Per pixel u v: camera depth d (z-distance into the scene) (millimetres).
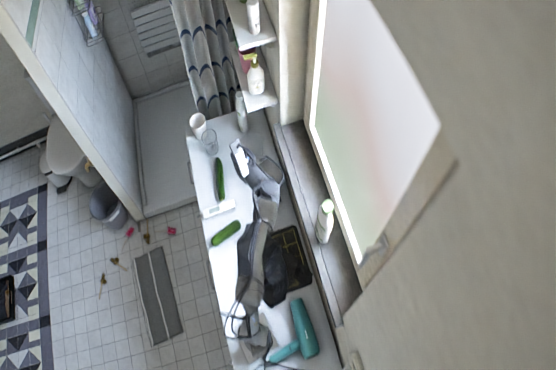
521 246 294
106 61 2262
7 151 2687
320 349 1354
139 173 2579
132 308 2253
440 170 555
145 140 2729
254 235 1018
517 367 323
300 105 1413
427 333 541
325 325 1392
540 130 246
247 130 1756
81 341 2150
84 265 2369
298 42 1144
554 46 214
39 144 2762
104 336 2171
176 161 2647
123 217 2441
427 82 397
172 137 2734
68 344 2137
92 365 2088
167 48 2589
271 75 1406
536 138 252
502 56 268
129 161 2394
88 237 2456
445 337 481
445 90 366
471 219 370
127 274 2348
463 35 311
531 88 245
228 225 1520
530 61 239
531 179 267
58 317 2210
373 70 751
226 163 1693
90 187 2623
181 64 2778
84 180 2508
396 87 671
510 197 299
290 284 1460
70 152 2213
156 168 2626
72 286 2304
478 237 363
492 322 359
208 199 1620
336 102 1046
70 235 2461
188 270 2362
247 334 1236
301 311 1359
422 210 655
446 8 324
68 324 2193
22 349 2106
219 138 1750
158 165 2637
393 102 698
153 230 2478
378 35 685
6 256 2384
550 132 236
